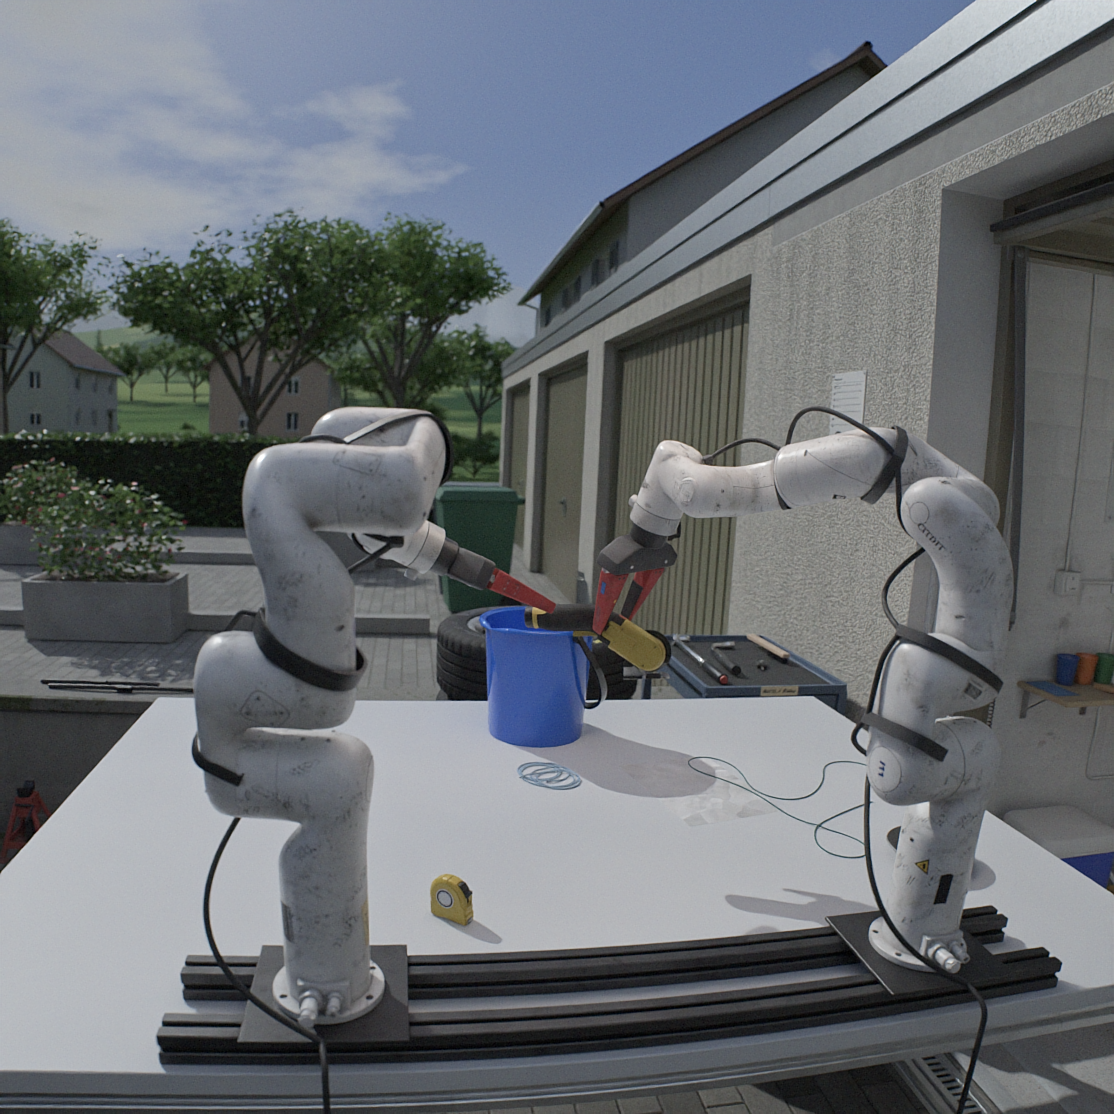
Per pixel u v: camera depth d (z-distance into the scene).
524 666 1.770
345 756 0.809
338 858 0.812
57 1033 0.816
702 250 3.846
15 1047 0.787
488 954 0.982
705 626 4.195
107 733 2.814
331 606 0.747
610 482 6.123
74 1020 0.840
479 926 1.111
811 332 2.805
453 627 2.497
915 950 0.870
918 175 2.131
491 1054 0.844
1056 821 2.453
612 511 6.154
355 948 0.843
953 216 2.048
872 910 1.165
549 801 1.534
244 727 0.787
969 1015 0.928
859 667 2.476
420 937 1.075
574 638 1.764
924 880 0.942
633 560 1.278
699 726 1.984
